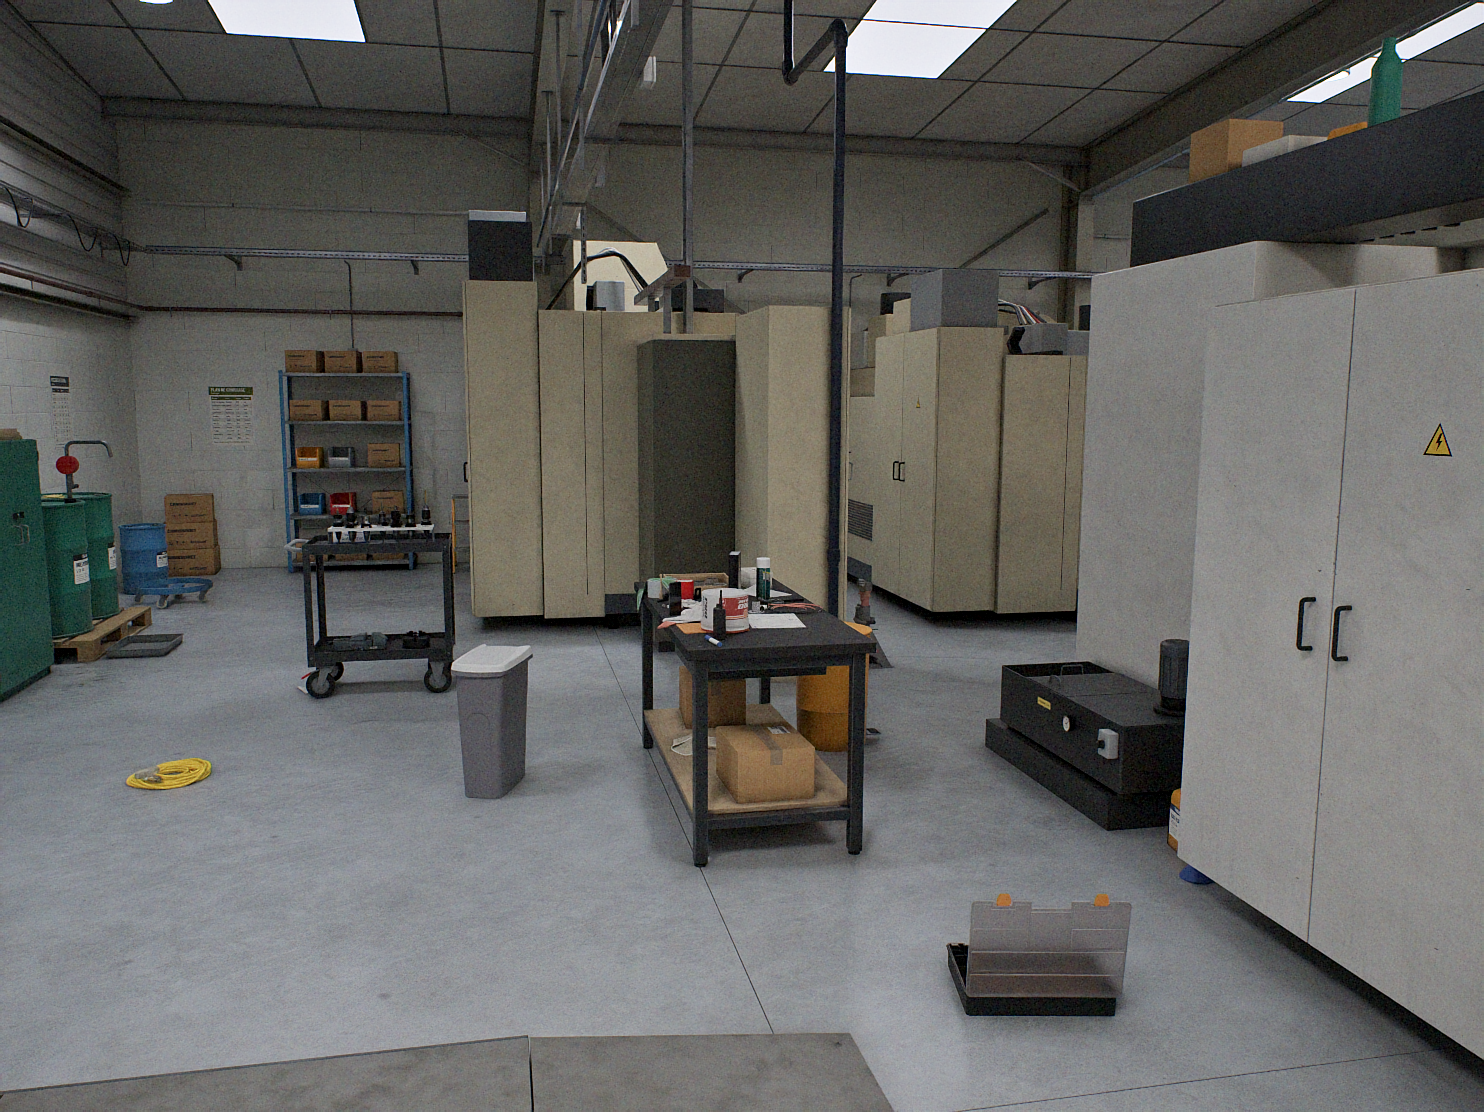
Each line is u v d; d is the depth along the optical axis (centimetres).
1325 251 441.4
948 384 849.8
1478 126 345.6
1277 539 337.5
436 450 1206.5
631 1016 317.5
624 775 523.6
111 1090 267.7
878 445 978.2
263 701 652.1
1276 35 958.4
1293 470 330.0
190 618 903.1
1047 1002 317.6
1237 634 356.9
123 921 374.9
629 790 503.3
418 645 678.7
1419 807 287.6
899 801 490.2
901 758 549.8
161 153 1116.9
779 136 1195.8
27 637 682.3
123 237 1120.0
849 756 428.1
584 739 579.7
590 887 402.2
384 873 413.7
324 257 1109.6
